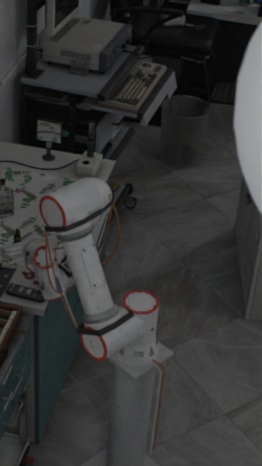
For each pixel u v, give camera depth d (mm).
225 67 6014
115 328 2686
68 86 4021
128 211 4915
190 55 5405
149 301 2792
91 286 2655
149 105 4070
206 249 4659
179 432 3621
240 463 3493
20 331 2890
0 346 2810
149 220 4853
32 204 3508
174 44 5364
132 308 2761
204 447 3558
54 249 2883
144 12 5226
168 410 3720
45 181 3648
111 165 3773
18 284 3105
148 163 5338
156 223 4833
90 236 2642
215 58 5996
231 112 5921
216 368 3937
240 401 3776
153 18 5608
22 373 3022
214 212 4943
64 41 4155
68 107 4232
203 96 6045
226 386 3847
